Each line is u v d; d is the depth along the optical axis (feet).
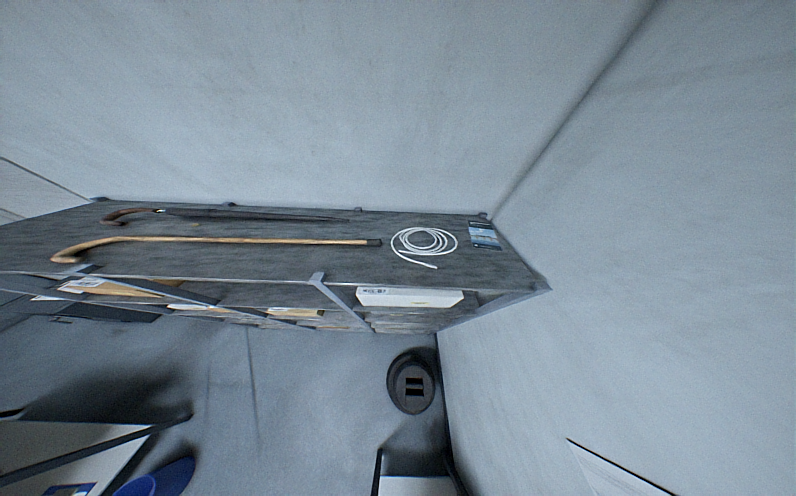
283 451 3.338
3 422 3.151
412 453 3.377
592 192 1.157
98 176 2.010
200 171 1.910
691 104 0.776
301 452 3.336
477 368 2.533
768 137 0.605
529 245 1.687
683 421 0.738
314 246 1.632
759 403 0.589
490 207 2.256
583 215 1.204
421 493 2.709
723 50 0.705
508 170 1.790
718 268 0.682
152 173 1.952
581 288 1.183
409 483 2.780
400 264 1.469
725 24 0.705
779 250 0.575
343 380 4.285
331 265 1.427
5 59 1.180
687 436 0.725
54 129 1.569
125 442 2.759
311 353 4.751
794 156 0.563
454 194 2.086
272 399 3.947
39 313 3.949
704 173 0.729
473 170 1.802
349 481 3.088
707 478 0.674
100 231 1.701
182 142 1.638
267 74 1.207
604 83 1.132
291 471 3.152
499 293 2.123
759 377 0.592
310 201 2.258
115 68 1.203
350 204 2.284
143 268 1.322
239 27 1.031
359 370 4.469
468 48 1.076
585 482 1.079
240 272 1.325
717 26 0.723
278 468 3.174
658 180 0.860
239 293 2.327
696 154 0.753
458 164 1.748
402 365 4.033
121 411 3.698
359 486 3.050
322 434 3.537
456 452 3.067
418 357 4.328
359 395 4.062
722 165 0.689
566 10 0.947
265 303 2.217
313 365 4.522
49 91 1.327
